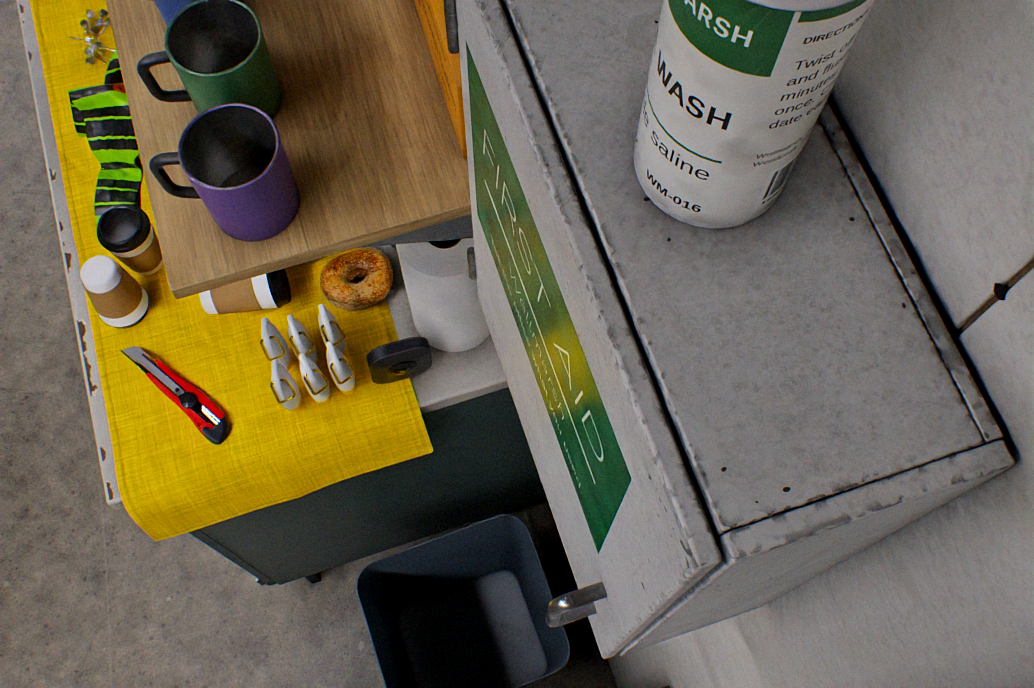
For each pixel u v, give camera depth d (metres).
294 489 1.326
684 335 0.434
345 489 1.564
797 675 0.817
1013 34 0.350
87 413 2.247
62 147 1.435
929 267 0.447
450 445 1.536
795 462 0.414
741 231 0.453
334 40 0.976
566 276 0.484
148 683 2.039
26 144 2.503
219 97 0.874
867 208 0.459
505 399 1.421
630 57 0.488
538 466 0.859
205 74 0.845
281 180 0.842
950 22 0.382
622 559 0.571
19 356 2.295
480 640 2.074
